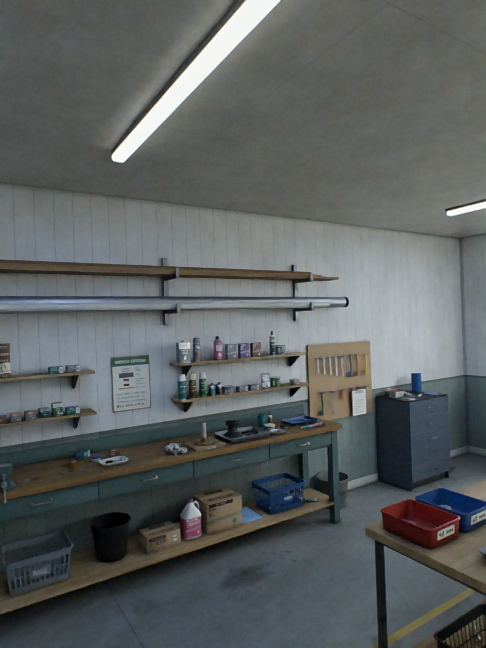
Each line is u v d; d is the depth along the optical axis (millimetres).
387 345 5302
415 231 5542
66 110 2176
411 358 5530
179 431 3845
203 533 3574
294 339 4561
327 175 3293
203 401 4000
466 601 2912
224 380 4118
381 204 4180
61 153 2701
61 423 3365
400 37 1707
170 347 3842
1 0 1440
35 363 3278
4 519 2685
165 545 3353
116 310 3479
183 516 3474
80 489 2920
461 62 1890
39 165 2881
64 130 2392
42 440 3293
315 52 1783
